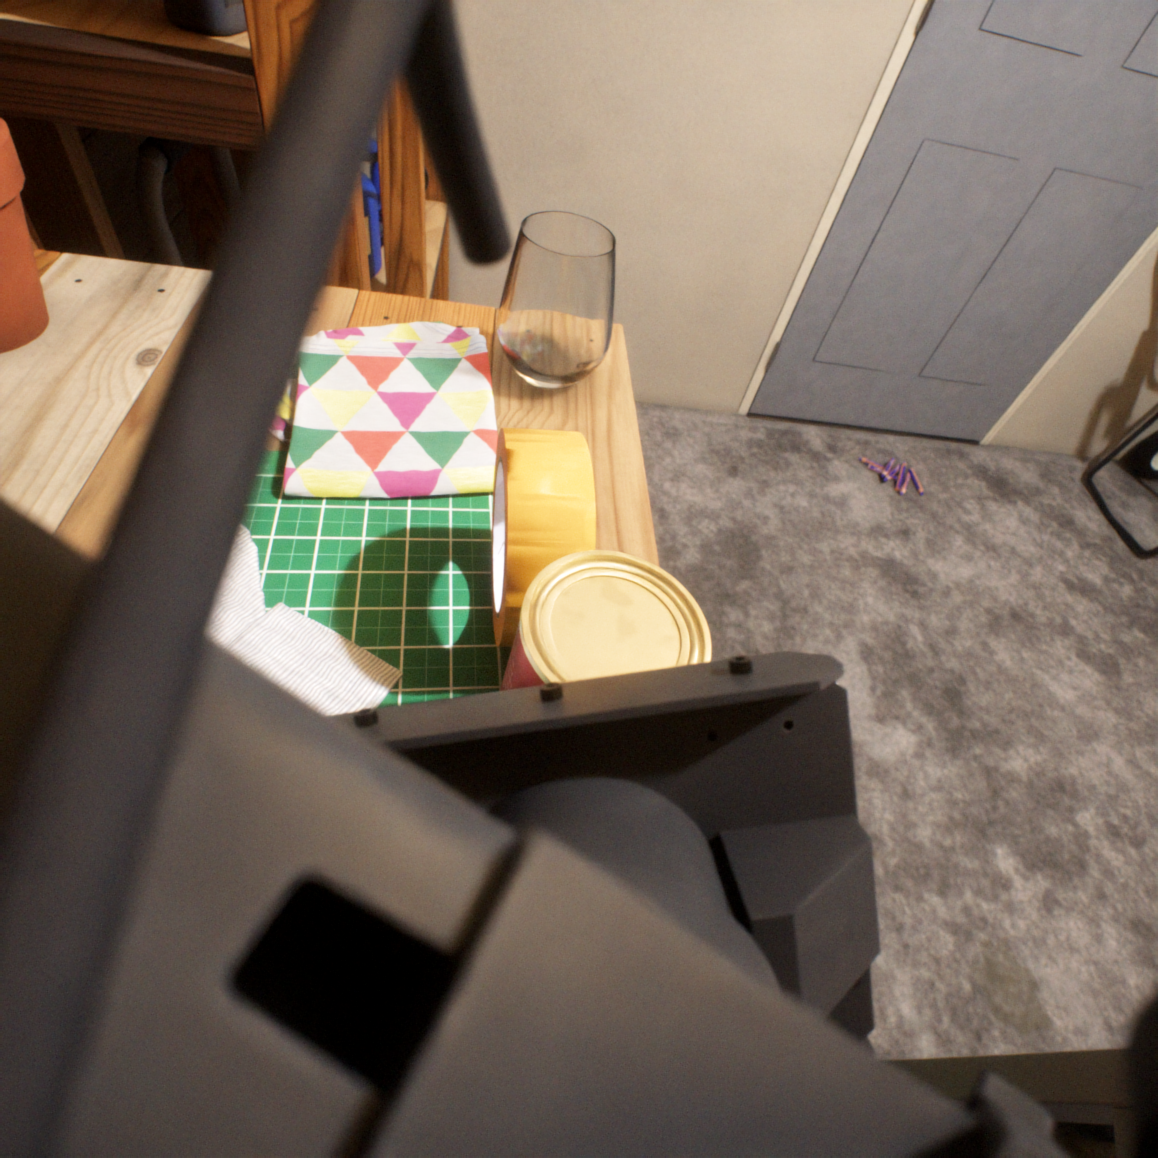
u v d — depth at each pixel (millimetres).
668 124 1384
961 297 1730
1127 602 1790
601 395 513
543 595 239
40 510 358
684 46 1276
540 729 116
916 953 1114
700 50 1283
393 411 446
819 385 1941
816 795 127
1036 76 1332
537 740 126
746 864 117
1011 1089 57
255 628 326
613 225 1549
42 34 453
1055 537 1915
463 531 398
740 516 1728
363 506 396
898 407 2020
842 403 1998
